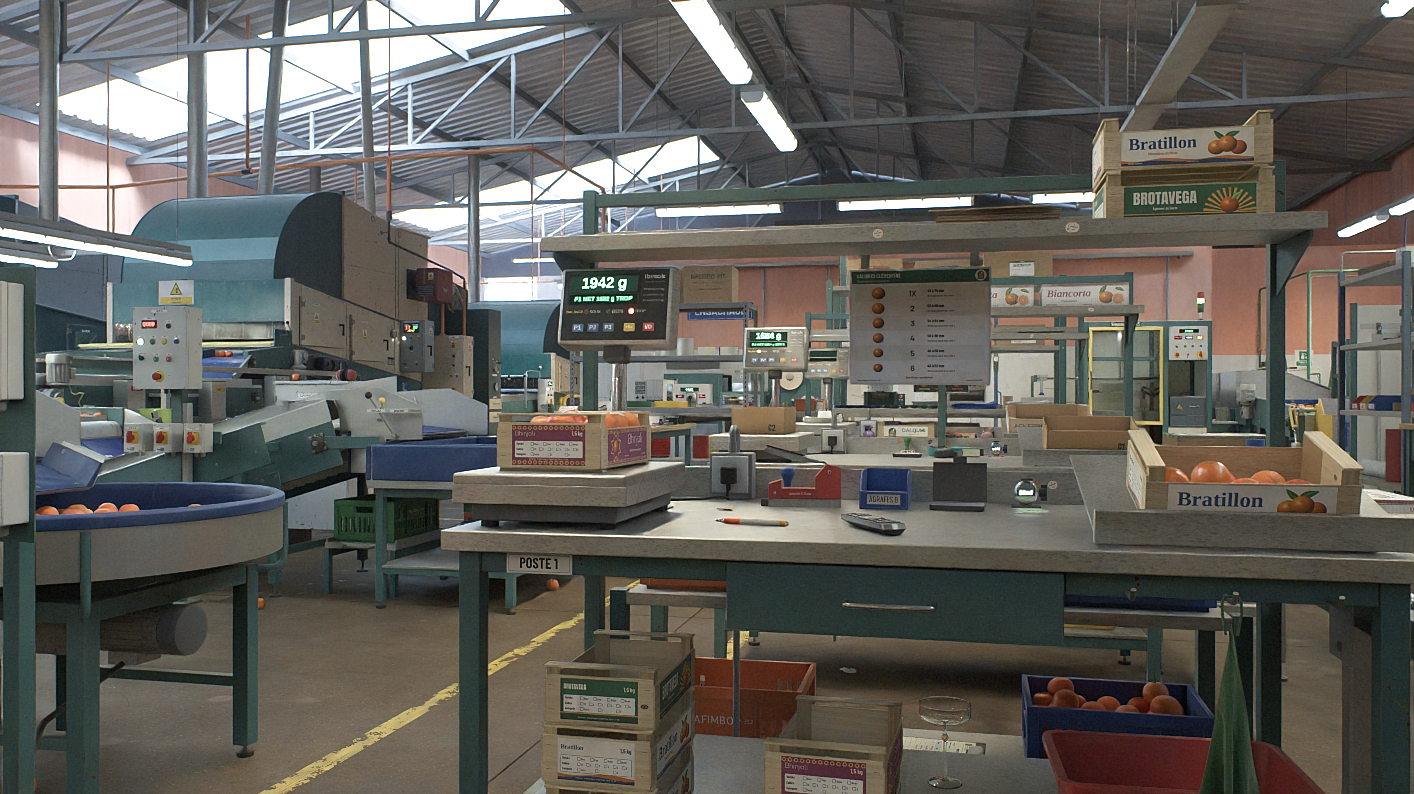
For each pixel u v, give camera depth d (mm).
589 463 1946
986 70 15891
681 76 17371
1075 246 2298
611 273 2347
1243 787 1607
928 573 1735
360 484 6477
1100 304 4060
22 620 2207
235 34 12657
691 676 2142
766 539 1791
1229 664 1615
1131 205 2105
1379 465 6475
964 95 17428
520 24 9951
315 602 5517
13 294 2166
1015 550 1694
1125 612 2417
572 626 4948
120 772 3017
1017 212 2167
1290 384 11448
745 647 4537
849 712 2085
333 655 4386
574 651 4461
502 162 20022
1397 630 1603
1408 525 1606
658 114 18686
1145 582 1685
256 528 2868
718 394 12174
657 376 13178
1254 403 10872
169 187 16846
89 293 11759
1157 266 11927
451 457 5236
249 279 10081
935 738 2812
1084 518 2111
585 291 2351
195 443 5335
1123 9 12567
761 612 1794
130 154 16054
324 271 10813
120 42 12592
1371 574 1584
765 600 1793
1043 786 2211
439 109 16837
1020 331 6039
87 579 2482
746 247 2321
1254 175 2121
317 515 7545
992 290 4148
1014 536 1835
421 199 21558
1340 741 3305
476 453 5207
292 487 6514
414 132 17574
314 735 3349
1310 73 13457
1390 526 1612
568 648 4514
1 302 2139
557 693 1913
